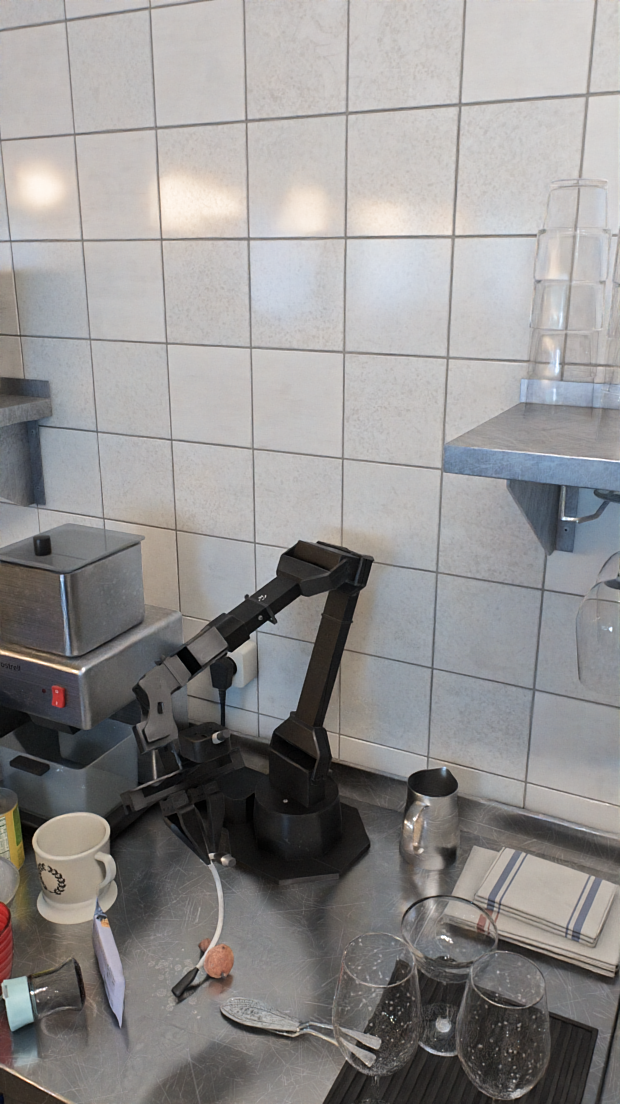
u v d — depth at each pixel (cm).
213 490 139.4
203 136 123.1
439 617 127.5
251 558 139.7
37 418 146.7
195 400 136.1
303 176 118.1
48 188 137.4
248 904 118.9
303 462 130.5
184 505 142.8
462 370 115.7
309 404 127.3
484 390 115.1
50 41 129.9
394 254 115.4
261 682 145.9
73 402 147.3
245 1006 102.2
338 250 118.8
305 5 111.6
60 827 121.2
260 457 133.6
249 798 133.6
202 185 125.3
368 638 134.0
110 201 133.0
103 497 150.1
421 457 121.7
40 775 125.0
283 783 129.2
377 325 119.2
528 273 108.5
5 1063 95.4
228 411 133.9
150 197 129.6
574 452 84.0
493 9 102.0
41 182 137.6
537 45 101.0
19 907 118.3
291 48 114.0
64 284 141.2
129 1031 99.4
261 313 126.7
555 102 101.8
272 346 127.4
